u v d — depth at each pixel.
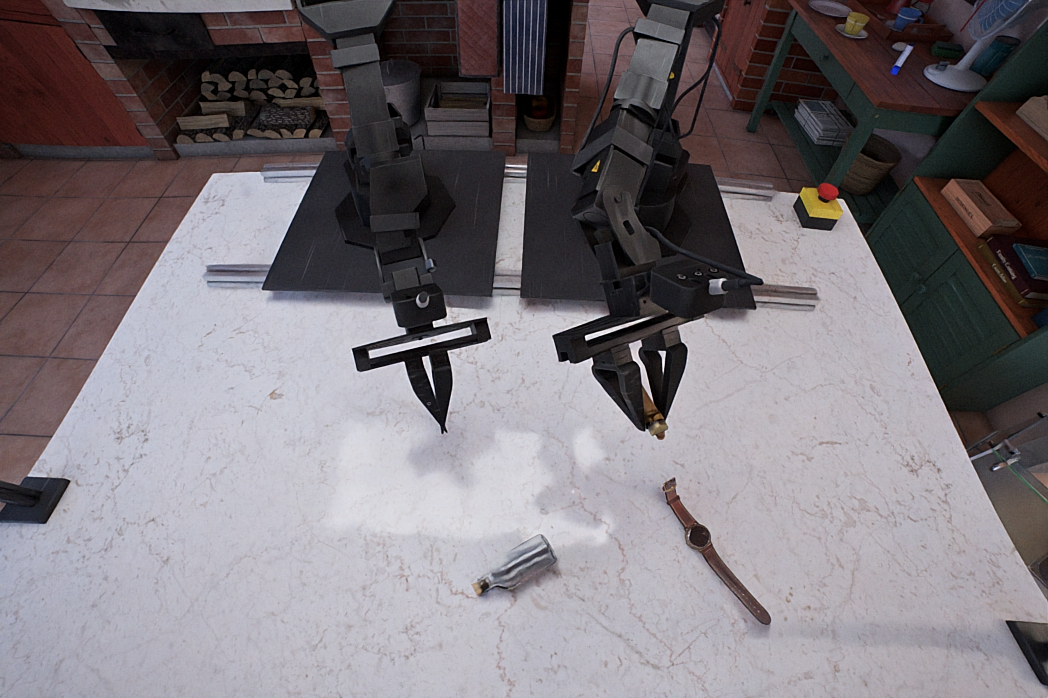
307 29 1.786
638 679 0.497
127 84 1.968
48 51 1.863
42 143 2.240
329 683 0.484
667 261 0.796
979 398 1.519
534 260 0.787
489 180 0.898
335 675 0.489
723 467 0.639
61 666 0.480
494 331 0.753
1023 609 0.537
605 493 0.618
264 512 0.586
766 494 0.618
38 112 2.097
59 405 1.523
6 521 0.551
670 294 0.352
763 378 0.719
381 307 0.773
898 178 2.078
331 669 0.492
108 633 0.497
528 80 1.899
